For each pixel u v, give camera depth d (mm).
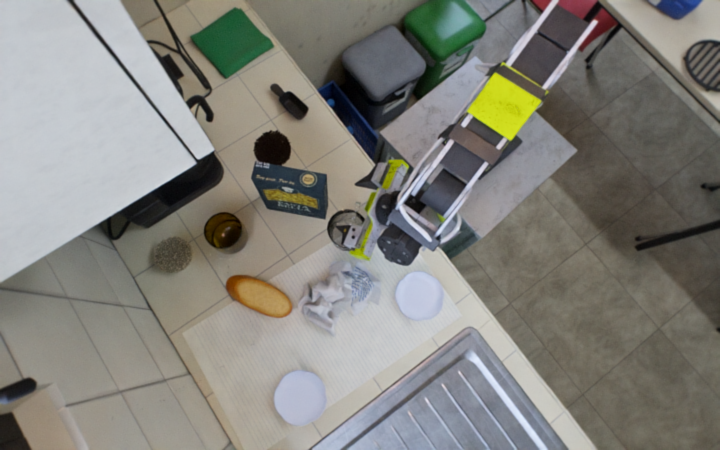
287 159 955
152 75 255
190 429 696
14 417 453
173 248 891
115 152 290
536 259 1853
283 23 1358
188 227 924
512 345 881
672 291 1834
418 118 991
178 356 853
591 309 1805
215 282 895
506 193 950
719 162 1998
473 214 935
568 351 1758
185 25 1054
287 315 861
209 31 1036
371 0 1539
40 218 300
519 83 529
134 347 699
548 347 1759
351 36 1653
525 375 865
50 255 635
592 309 1805
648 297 1825
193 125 320
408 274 893
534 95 526
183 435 661
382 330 879
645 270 1855
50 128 240
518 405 848
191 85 1012
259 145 945
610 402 1711
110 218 919
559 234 1885
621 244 1882
